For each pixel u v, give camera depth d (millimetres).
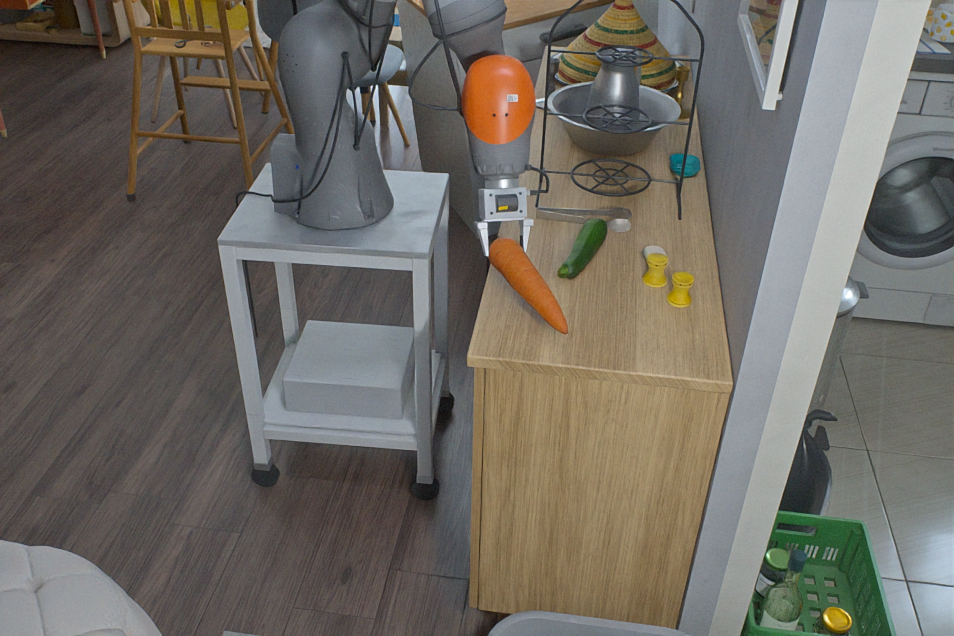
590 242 1763
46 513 2280
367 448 2493
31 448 2468
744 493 1601
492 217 1616
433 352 2490
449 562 2177
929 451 2524
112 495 2334
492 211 1614
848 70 1163
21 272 3184
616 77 2132
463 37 1569
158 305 3034
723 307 1676
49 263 3235
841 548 2132
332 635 2006
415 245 1928
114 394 2658
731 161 1755
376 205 1997
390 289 3139
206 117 4317
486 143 1573
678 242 1850
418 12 3243
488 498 1730
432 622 2039
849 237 1295
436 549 2209
